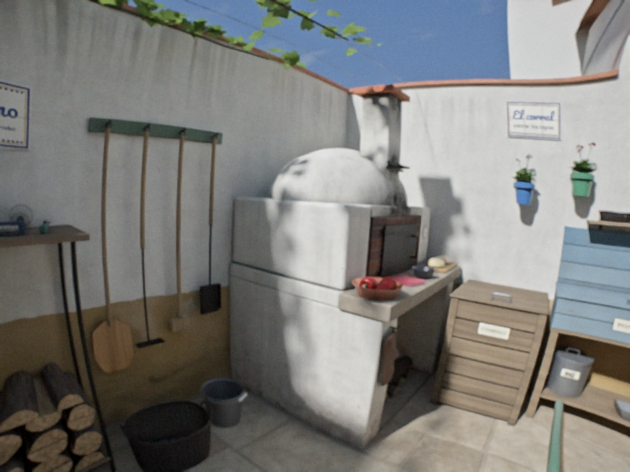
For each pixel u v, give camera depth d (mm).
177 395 1964
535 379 2040
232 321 2223
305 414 1871
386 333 1579
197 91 1830
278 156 2422
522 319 1702
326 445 1680
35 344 1259
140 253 1707
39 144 1195
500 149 2205
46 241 973
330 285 1721
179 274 1835
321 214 1725
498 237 2277
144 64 1531
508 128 2135
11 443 950
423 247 2501
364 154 2101
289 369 1922
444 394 2030
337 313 1680
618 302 1479
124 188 1587
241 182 2195
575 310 1599
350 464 1517
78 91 1288
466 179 2403
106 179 1436
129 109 1527
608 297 1575
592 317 1534
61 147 1281
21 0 1071
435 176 2562
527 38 3305
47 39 1139
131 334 1697
